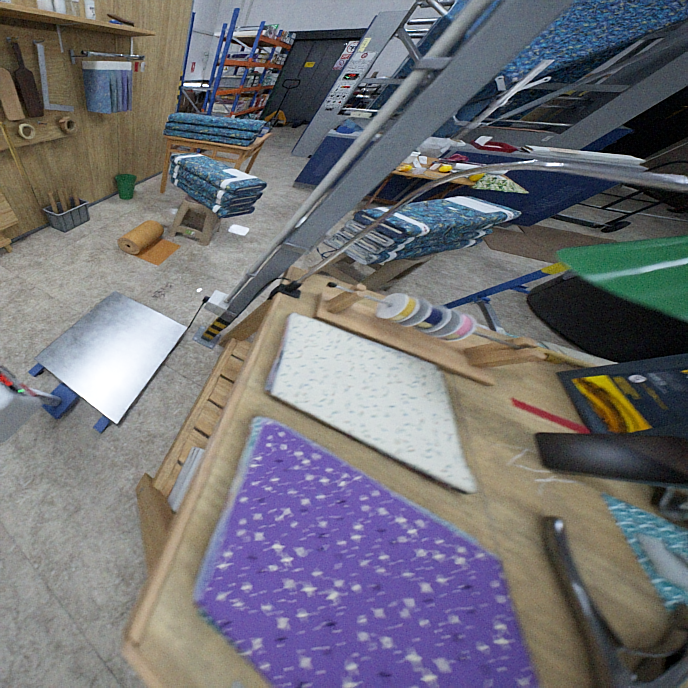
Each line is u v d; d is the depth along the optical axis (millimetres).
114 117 2017
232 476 344
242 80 3726
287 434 361
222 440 379
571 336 1266
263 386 444
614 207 2659
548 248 1989
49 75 1392
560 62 1845
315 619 238
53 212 2034
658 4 1740
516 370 476
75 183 2094
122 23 1560
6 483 814
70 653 580
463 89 297
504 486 341
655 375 376
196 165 1567
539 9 240
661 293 185
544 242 2060
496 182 1588
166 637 246
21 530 732
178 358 1178
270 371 466
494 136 2819
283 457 338
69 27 1363
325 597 248
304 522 288
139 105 2174
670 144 3060
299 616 239
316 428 393
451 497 331
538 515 319
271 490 312
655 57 2195
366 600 245
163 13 1814
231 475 345
